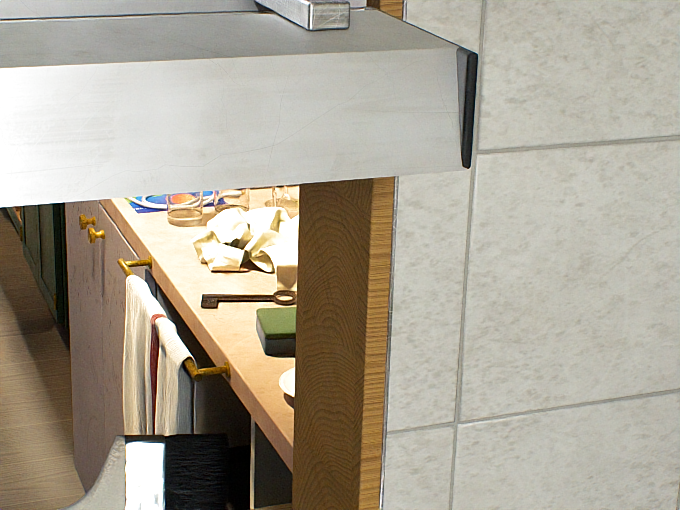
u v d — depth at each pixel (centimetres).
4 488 333.6
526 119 94.8
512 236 97.5
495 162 95.1
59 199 63.7
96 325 279.7
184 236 235.6
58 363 402.2
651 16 95.7
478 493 104.0
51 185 63.6
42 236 419.8
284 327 191.3
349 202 95.8
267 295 208.6
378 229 92.8
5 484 335.4
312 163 67.9
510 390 101.9
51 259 407.4
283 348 190.1
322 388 104.8
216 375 243.7
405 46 69.9
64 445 355.1
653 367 105.9
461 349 99.4
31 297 449.7
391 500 101.3
